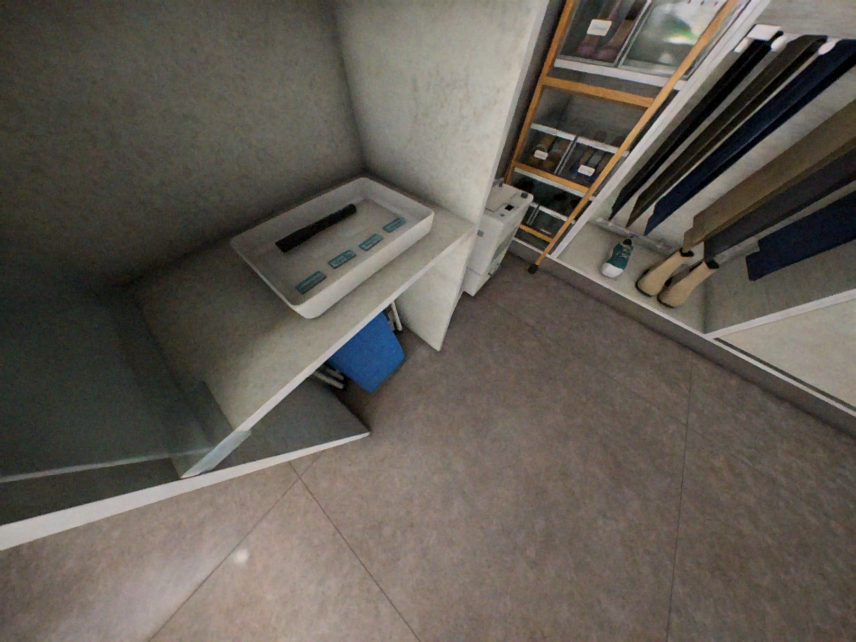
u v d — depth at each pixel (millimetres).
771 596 561
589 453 744
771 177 658
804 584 575
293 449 289
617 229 1244
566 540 616
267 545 584
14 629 477
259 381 185
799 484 709
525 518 642
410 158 319
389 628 513
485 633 514
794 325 707
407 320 921
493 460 724
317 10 230
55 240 186
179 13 169
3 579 518
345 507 640
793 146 654
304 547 586
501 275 1209
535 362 929
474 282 986
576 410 824
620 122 980
